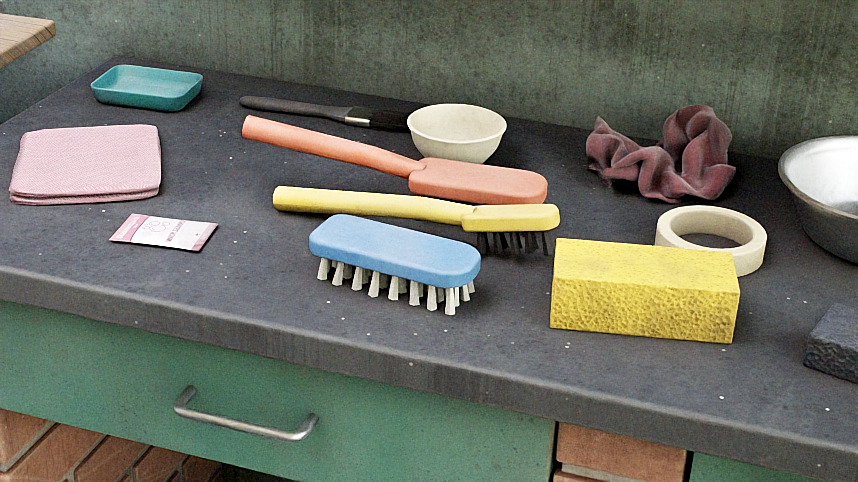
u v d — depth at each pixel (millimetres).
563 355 1052
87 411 1246
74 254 1171
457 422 1110
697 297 1058
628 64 1427
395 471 1156
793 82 1378
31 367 1244
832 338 1032
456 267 1086
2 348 1245
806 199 1178
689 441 996
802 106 1386
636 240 1233
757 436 975
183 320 1105
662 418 995
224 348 1157
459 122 1403
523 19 1443
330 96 1528
